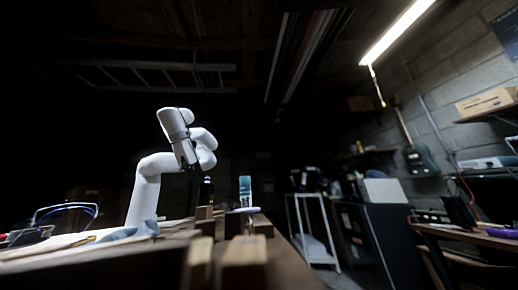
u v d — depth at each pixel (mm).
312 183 4221
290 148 4874
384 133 2108
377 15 1677
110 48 1861
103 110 2782
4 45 1886
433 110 1656
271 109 2432
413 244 1660
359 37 1751
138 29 1663
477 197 1293
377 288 1655
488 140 1365
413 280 1572
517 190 1269
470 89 1444
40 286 178
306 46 1461
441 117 1602
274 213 3976
